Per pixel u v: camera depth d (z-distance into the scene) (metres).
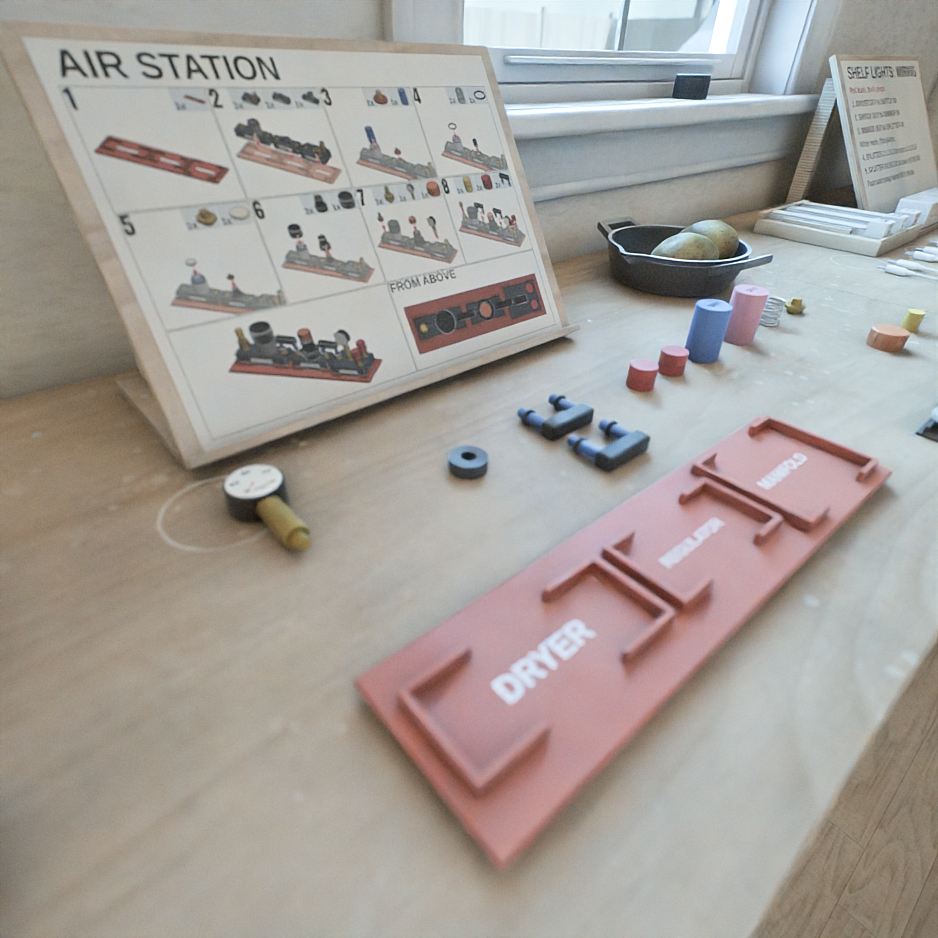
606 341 0.695
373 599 0.359
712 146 1.106
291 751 0.280
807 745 0.291
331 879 0.239
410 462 0.479
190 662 0.319
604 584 0.358
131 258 0.436
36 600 0.352
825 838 1.063
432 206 0.591
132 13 0.496
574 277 0.893
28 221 0.512
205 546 0.393
